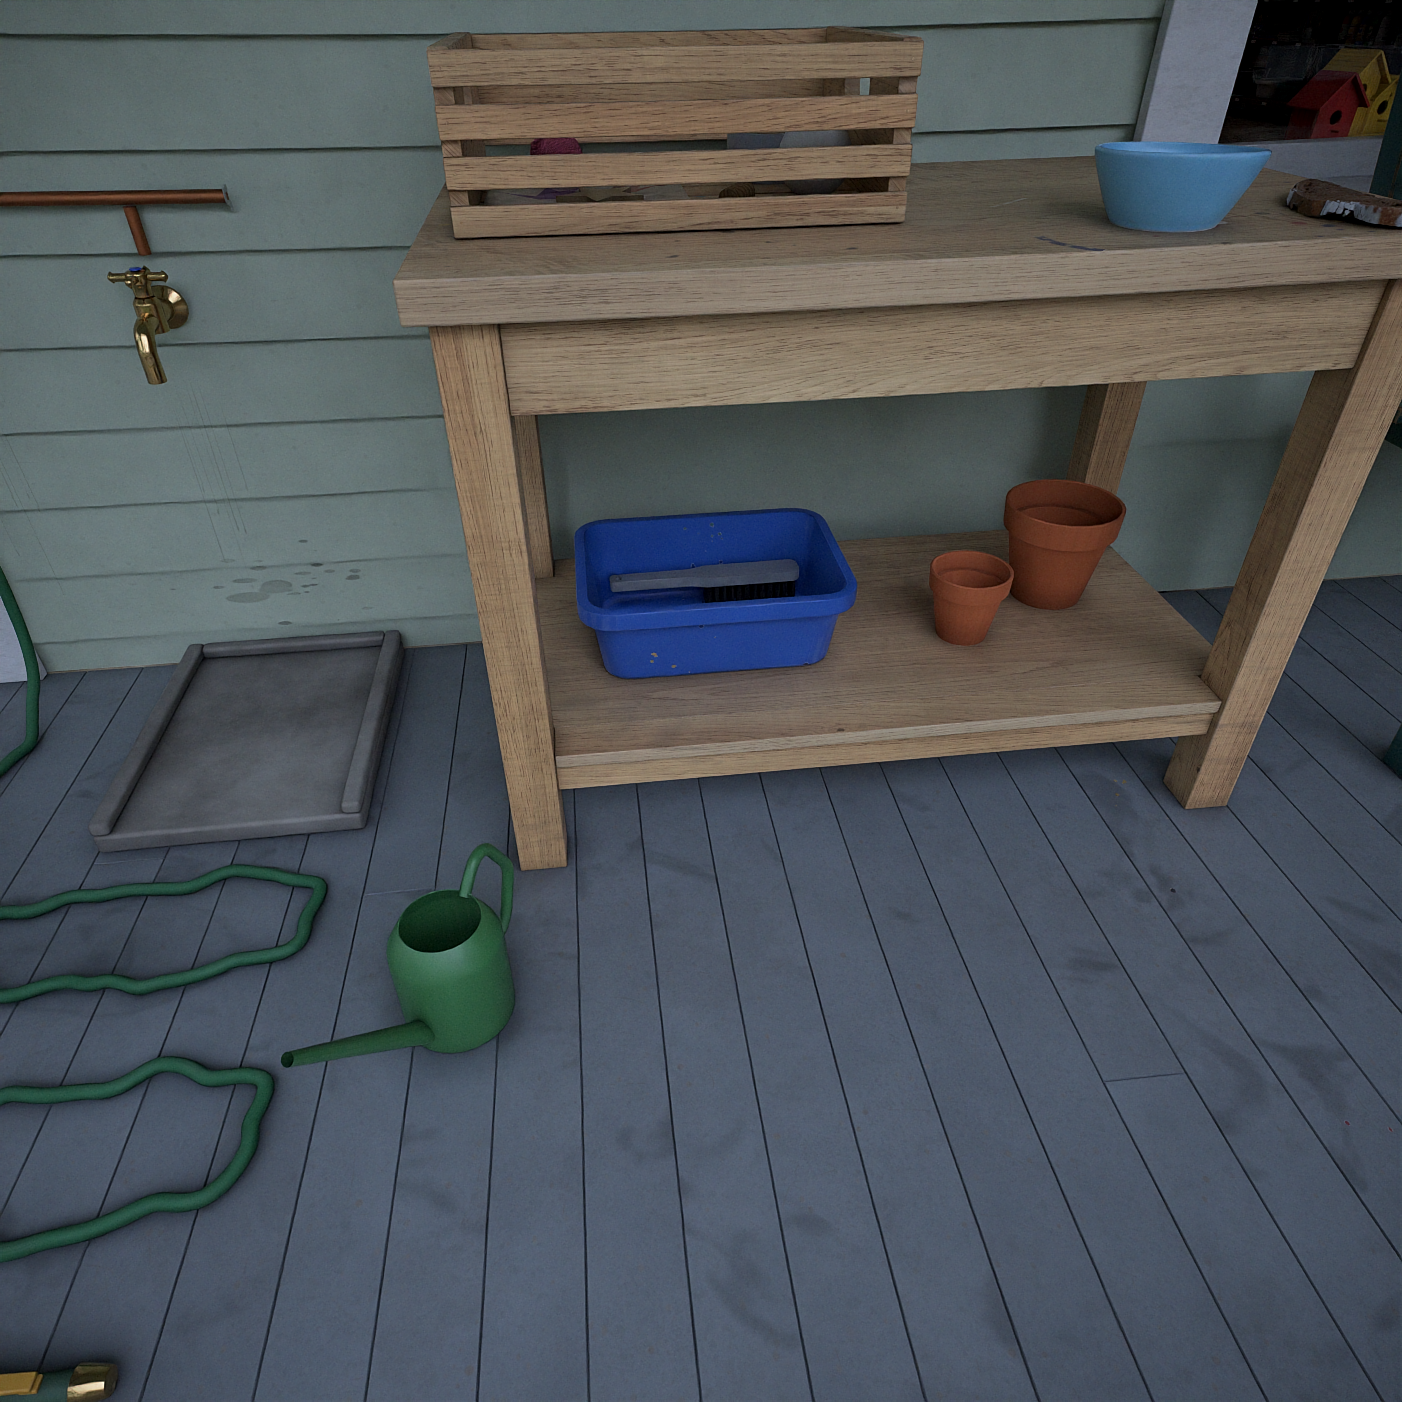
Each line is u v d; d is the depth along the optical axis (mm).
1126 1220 893
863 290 854
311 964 1135
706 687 1264
